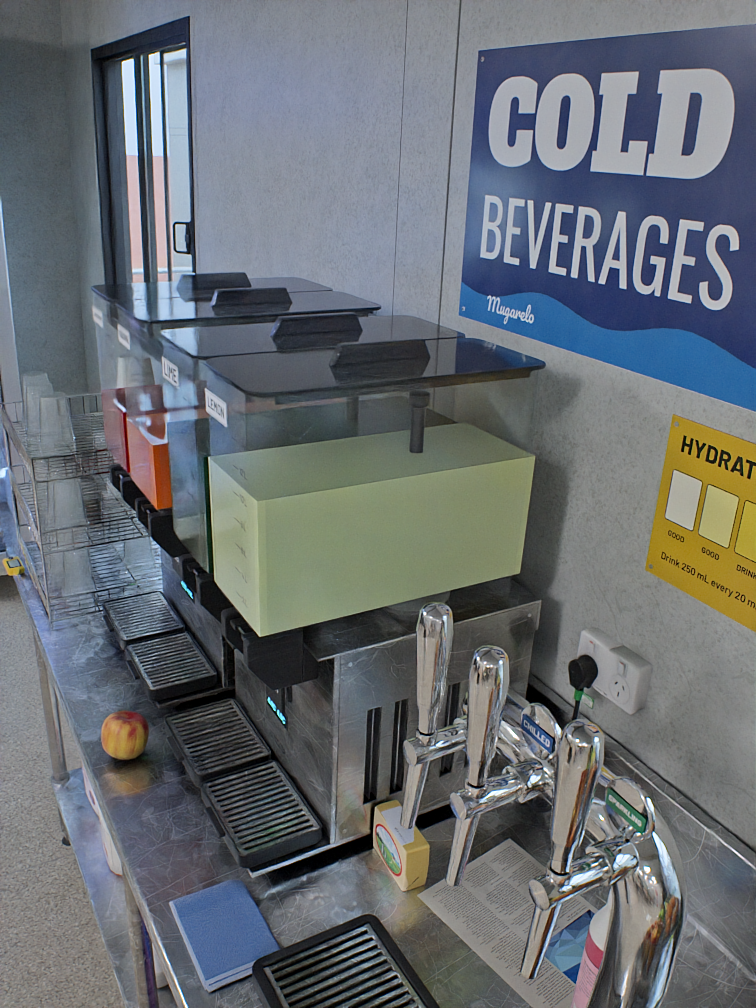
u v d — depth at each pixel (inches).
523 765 30.16
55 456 63.26
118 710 58.44
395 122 58.32
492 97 48.82
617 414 44.74
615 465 45.46
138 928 58.27
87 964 79.27
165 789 51.53
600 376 45.37
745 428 38.01
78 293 156.94
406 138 57.38
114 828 48.37
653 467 43.15
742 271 36.54
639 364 42.53
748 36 34.32
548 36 44.50
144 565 78.42
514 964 41.27
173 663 60.60
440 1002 39.20
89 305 151.74
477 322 53.96
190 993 38.98
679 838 44.02
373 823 47.93
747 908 40.66
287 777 50.19
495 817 50.67
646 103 39.44
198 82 89.19
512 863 47.36
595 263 44.01
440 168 54.61
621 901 27.23
